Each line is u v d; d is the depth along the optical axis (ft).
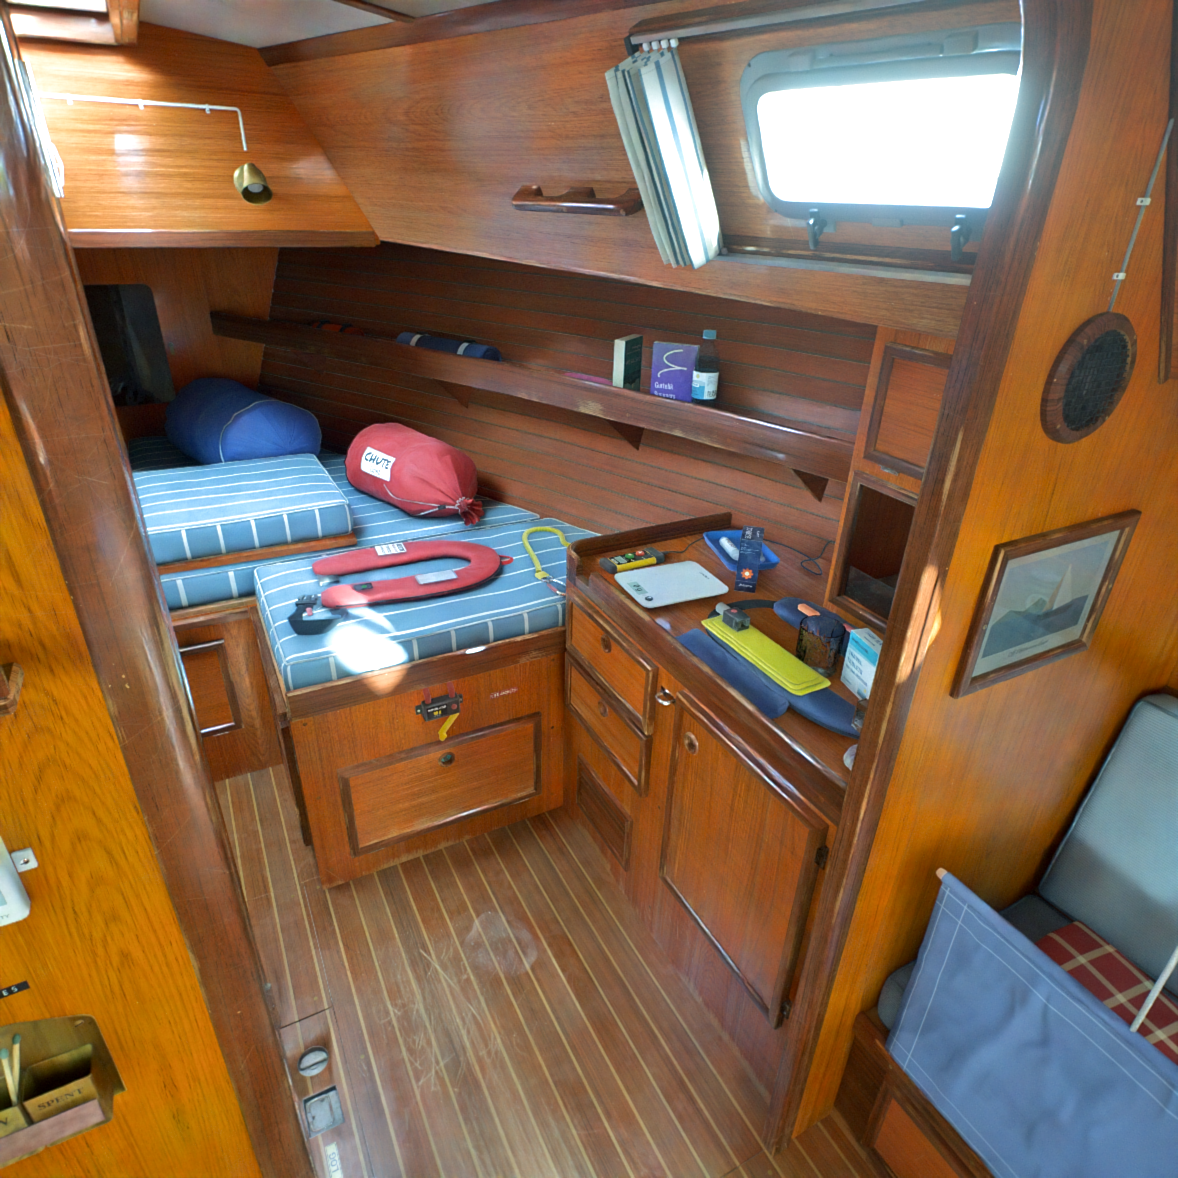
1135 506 3.390
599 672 5.863
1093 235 2.483
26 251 1.234
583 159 4.330
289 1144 2.489
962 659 3.218
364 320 9.305
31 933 1.774
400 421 9.212
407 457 7.493
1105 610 3.692
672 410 6.305
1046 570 3.232
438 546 6.919
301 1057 5.165
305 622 5.599
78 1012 1.925
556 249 5.076
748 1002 4.924
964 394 2.519
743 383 6.576
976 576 3.023
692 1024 5.429
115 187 5.447
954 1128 3.844
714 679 4.424
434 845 6.755
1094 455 3.052
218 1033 2.143
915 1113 4.093
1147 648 4.128
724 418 5.977
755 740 4.176
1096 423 2.875
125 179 5.454
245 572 6.755
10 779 1.603
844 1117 4.777
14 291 1.248
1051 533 3.104
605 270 4.914
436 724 6.191
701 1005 5.534
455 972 5.737
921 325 3.660
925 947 3.787
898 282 3.573
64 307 1.288
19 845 1.672
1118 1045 2.964
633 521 7.442
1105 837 4.398
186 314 9.736
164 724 1.682
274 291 10.078
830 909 3.690
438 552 6.872
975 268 2.401
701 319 6.741
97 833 1.745
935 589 2.880
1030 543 3.026
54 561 1.467
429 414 8.924
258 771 7.635
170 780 1.746
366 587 6.126
